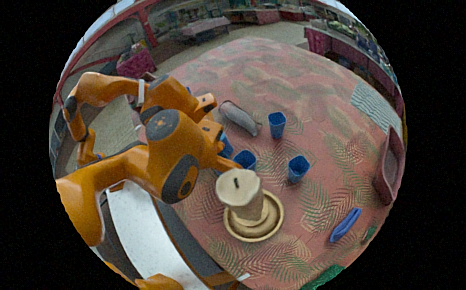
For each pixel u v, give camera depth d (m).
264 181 0.542
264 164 0.582
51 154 3.387
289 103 0.741
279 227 0.400
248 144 0.651
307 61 0.976
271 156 0.595
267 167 0.572
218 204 0.524
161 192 0.241
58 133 4.851
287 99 0.761
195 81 1.051
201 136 0.310
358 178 0.426
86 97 0.288
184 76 1.147
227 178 0.212
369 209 0.311
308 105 0.709
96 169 0.187
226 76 1.002
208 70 1.115
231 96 0.858
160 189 0.240
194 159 0.292
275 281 0.276
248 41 1.403
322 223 0.384
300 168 0.504
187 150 0.277
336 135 0.573
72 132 0.356
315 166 0.523
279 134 0.610
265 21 5.033
